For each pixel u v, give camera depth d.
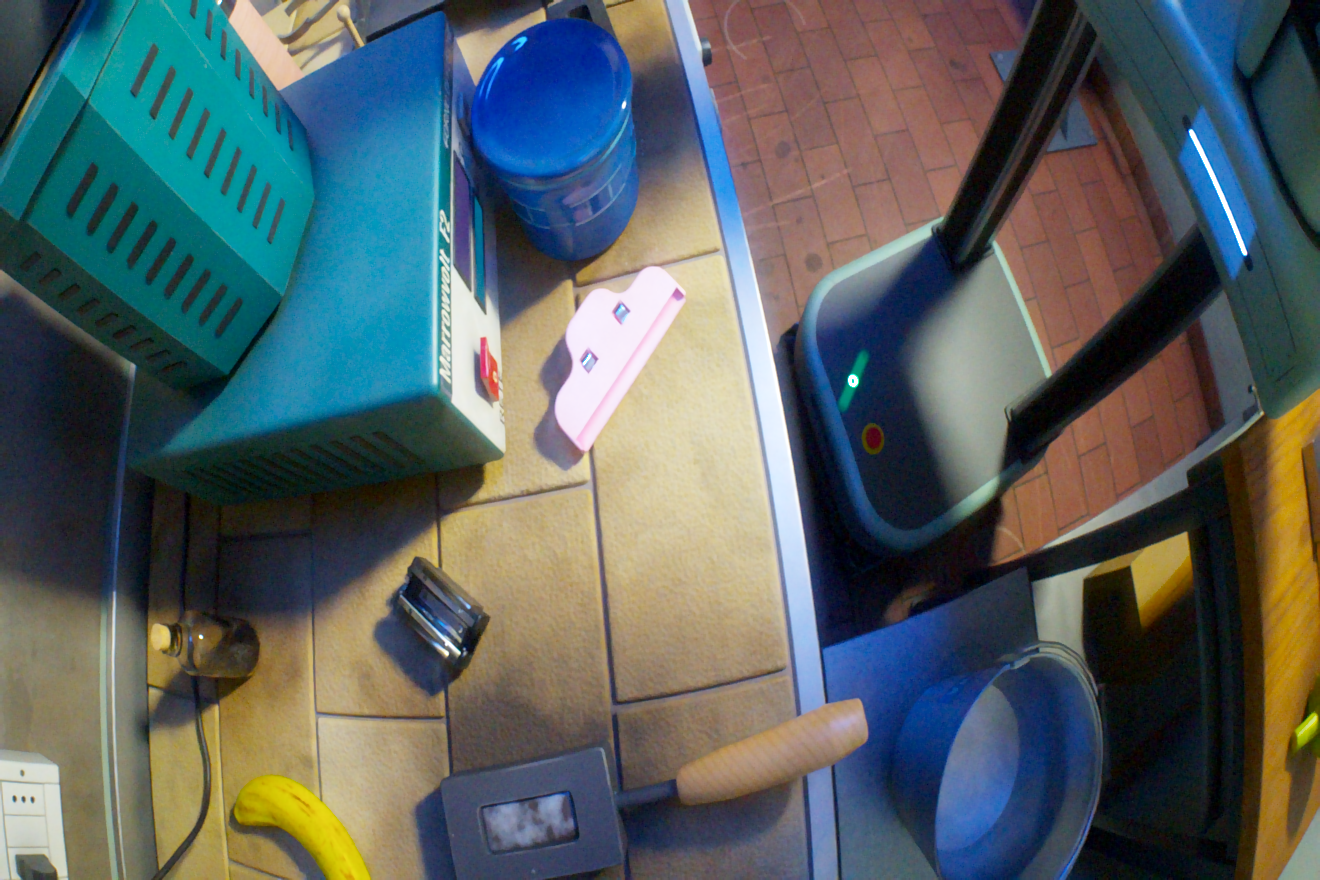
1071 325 1.092
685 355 0.378
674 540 0.343
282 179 0.296
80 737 0.331
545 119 0.350
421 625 0.339
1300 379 0.115
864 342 1.004
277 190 0.293
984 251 0.968
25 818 0.220
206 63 0.230
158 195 0.217
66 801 0.290
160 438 0.314
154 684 0.400
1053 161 1.232
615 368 0.373
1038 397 0.767
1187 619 0.498
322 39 0.614
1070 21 0.487
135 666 0.406
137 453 0.317
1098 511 0.936
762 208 1.434
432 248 0.299
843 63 1.514
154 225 0.221
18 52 0.140
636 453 0.366
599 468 0.369
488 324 0.371
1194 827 0.276
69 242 0.188
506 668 0.343
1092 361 0.602
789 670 0.302
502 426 0.369
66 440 0.393
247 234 0.274
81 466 0.407
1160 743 0.544
